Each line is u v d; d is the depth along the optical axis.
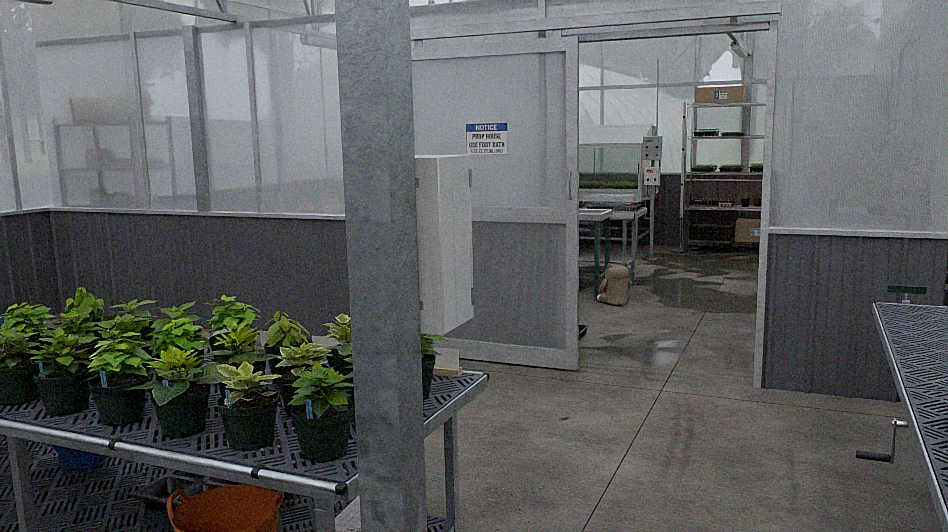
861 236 4.381
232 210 6.218
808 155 4.464
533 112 4.969
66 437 2.232
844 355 4.541
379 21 1.384
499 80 5.024
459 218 1.611
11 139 6.662
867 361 4.495
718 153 10.091
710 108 10.036
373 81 1.409
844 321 4.510
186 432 2.180
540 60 4.893
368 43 1.400
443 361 2.698
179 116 6.271
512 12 5.020
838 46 4.309
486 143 5.129
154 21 8.060
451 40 5.221
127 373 2.326
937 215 4.257
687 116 9.560
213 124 6.147
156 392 2.106
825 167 4.439
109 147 6.636
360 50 1.409
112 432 2.247
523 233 5.138
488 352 5.370
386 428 1.529
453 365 2.686
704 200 9.872
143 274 6.683
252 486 2.522
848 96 4.332
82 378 2.378
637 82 10.349
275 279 6.124
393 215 1.449
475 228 5.272
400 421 1.517
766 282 4.646
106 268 6.855
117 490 3.031
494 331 5.347
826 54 4.340
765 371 4.726
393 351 1.492
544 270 5.123
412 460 1.573
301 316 6.083
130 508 2.880
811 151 4.454
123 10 7.633
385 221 1.449
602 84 10.519
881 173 4.331
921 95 4.191
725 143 10.035
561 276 5.082
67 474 3.179
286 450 2.080
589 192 9.559
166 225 6.474
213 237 6.304
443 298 1.559
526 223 5.117
